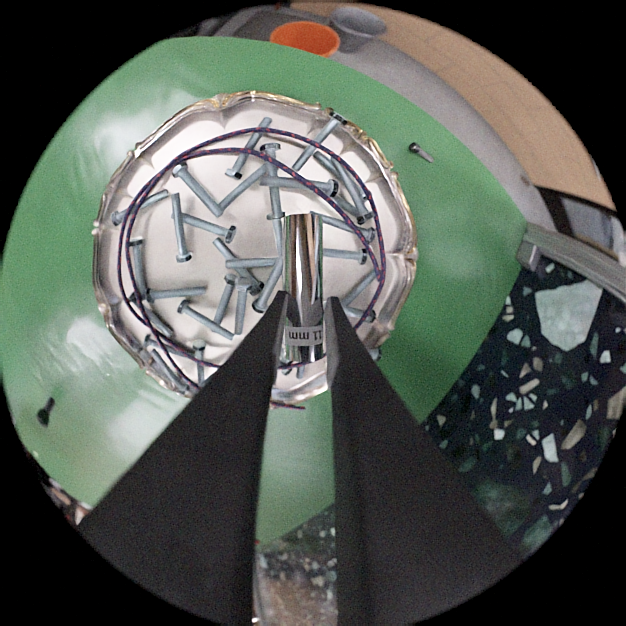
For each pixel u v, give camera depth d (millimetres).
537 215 1204
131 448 273
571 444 109
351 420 50
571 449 106
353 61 627
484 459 220
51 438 241
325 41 442
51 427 225
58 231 117
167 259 167
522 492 141
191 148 125
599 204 470
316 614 260
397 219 185
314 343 104
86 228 130
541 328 201
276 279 175
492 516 158
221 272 183
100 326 177
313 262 98
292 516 506
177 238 150
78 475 332
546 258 201
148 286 173
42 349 160
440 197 184
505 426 212
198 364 206
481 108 731
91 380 202
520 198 1117
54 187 91
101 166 108
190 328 200
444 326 258
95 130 84
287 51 97
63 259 132
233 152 134
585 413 107
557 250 165
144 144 107
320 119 131
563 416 136
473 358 300
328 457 346
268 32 452
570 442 112
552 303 188
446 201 187
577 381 132
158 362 191
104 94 63
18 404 174
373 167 159
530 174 982
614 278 81
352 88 125
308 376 251
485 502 182
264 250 182
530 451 161
